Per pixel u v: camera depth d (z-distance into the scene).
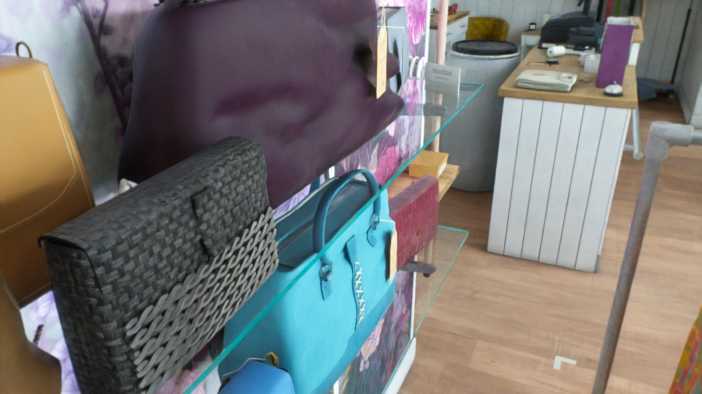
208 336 0.401
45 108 0.440
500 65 3.444
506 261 2.996
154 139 0.512
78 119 0.615
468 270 2.918
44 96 0.439
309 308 0.744
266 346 0.733
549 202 2.833
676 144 1.221
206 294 0.392
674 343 2.383
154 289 0.347
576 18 3.760
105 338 0.324
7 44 0.528
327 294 0.773
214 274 0.398
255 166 0.442
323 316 0.777
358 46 0.730
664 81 6.016
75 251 0.304
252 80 0.532
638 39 3.103
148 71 0.501
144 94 0.508
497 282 2.814
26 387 0.294
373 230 0.910
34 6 0.546
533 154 2.771
